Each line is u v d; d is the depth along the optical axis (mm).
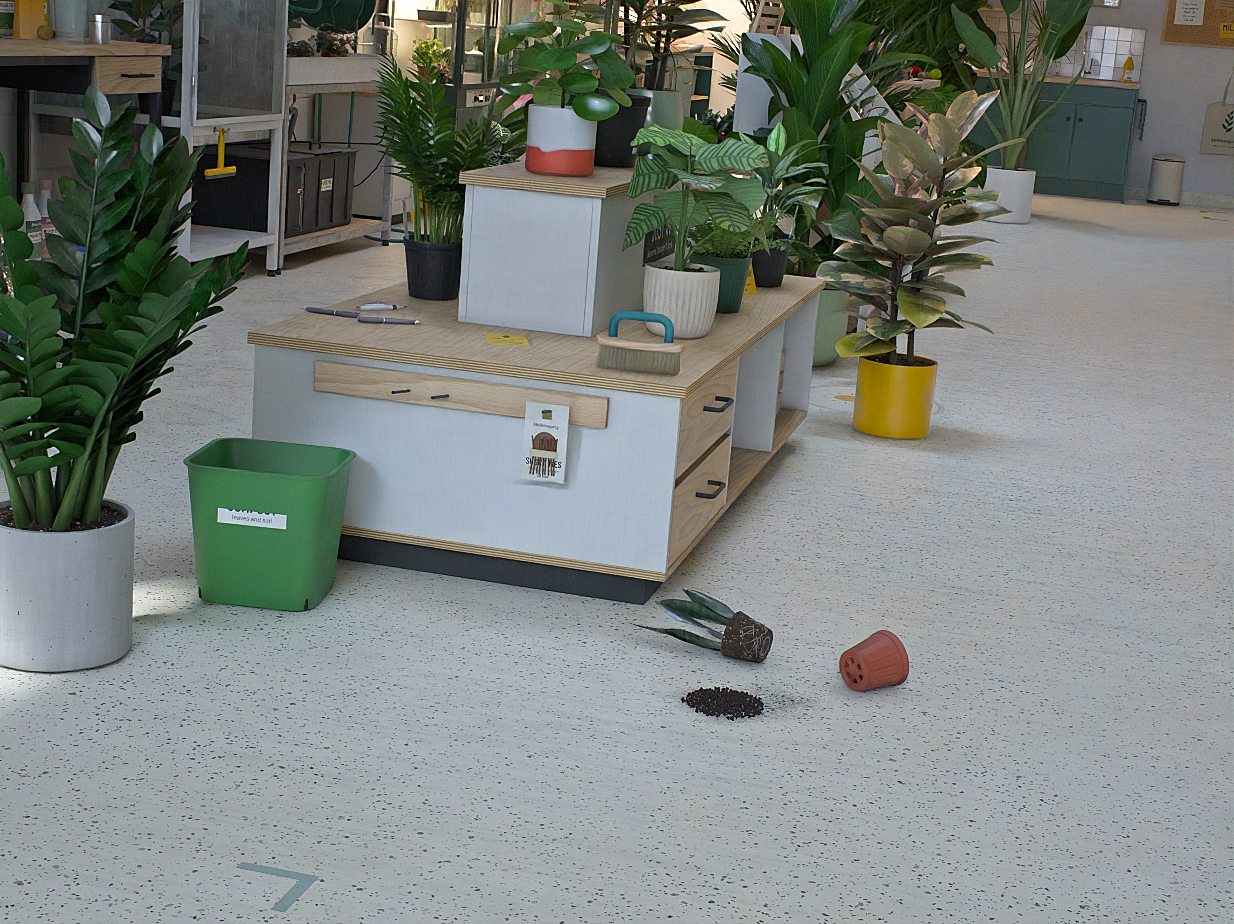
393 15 10068
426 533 3810
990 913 2566
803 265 6540
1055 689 3481
